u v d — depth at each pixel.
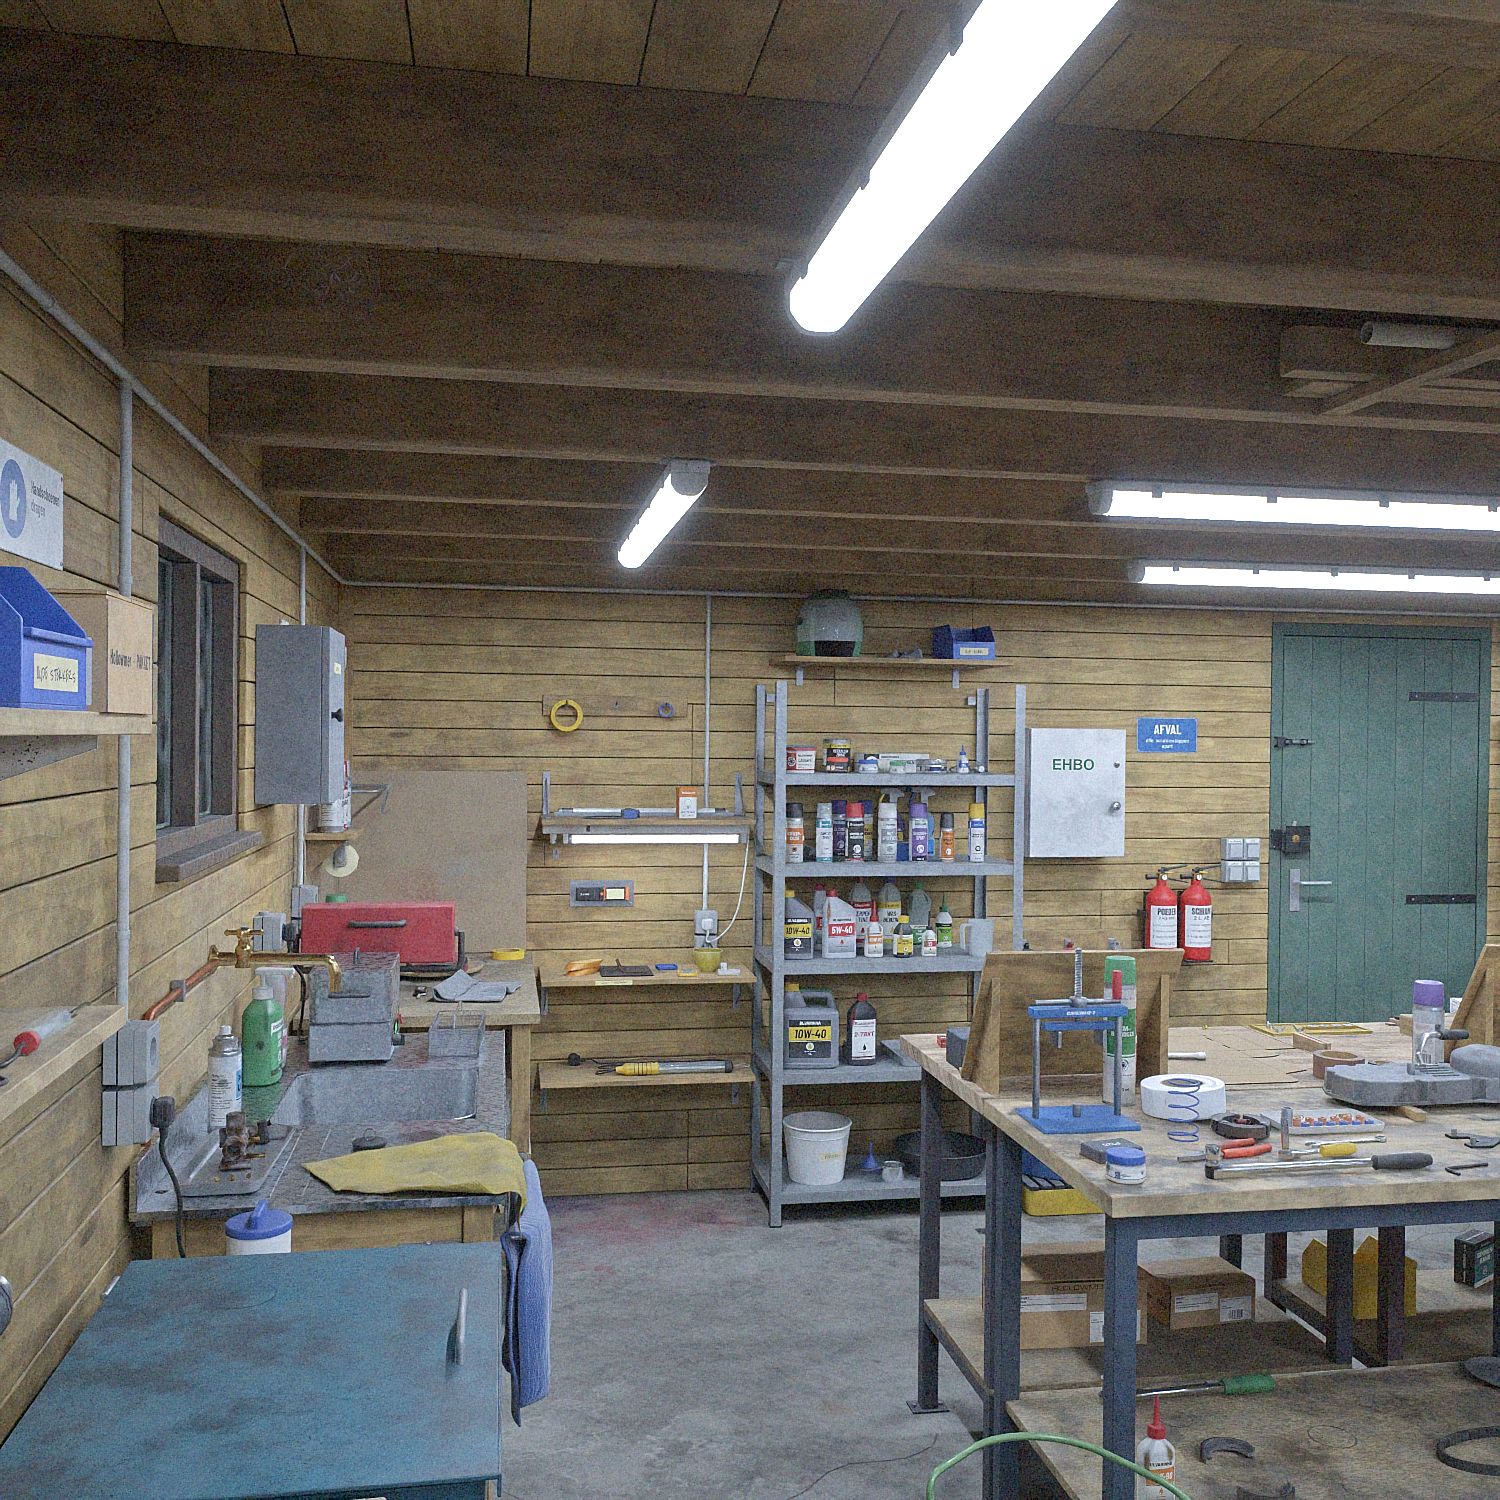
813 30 1.428
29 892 1.645
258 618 3.171
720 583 4.951
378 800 4.748
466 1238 2.162
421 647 4.776
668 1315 3.896
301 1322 1.668
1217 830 5.286
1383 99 1.570
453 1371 1.544
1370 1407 2.774
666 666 4.921
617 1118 4.910
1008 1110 2.748
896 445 2.845
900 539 4.089
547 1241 2.318
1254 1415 2.735
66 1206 1.798
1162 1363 3.028
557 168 1.538
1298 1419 2.721
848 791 5.039
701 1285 4.109
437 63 1.507
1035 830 5.003
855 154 1.595
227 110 1.478
